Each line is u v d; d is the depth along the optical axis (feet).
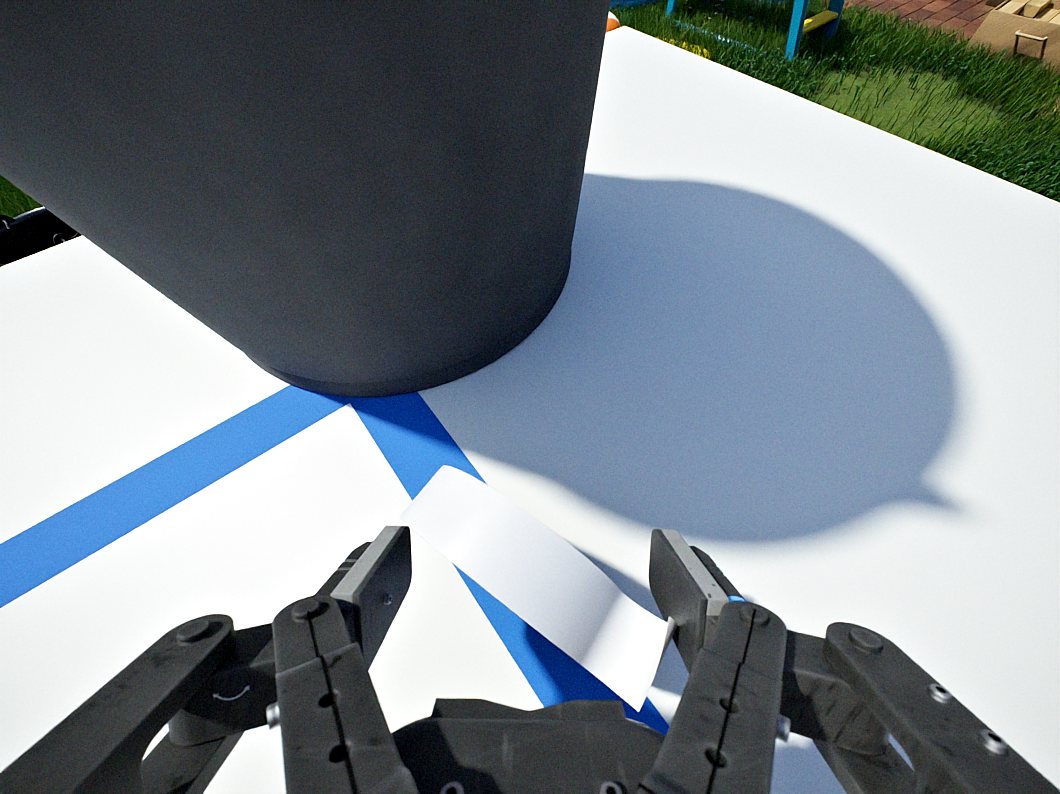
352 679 0.197
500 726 0.194
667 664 0.525
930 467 0.643
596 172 1.078
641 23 7.789
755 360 0.758
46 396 0.776
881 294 0.828
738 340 0.782
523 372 0.763
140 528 0.640
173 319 0.865
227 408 0.747
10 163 0.362
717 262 0.891
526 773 0.173
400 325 0.573
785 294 0.837
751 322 0.803
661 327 0.805
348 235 0.425
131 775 0.186
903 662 0.232
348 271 0.465
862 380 0.728
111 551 0.624
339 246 0.433
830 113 1.183
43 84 0.282
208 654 0.233
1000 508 0.608
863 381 0.727
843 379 0.730
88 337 0.848
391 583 0.360
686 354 0.770
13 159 0.353
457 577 0.587
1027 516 0.601
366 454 0.690
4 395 0.780
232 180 0.352
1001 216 0.933
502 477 0.661
